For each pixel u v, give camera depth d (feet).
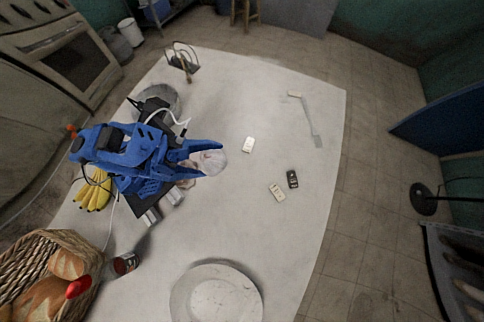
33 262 0.937
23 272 0.914
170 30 6.314
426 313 2.620
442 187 3.616
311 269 1.071
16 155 2.884
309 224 1.200
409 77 5.441
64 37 2.831
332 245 3.215
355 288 2.809
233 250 1.137
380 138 4.221
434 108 2.864
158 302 0.968
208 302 0.975
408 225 3.261
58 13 2.683
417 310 2.629
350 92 4.863
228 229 1.194
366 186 3.697
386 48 5.639
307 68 5.227
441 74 4.672
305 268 1.076
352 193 3.642
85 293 0.846
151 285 1.016
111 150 0.554
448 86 4.355
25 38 2.483
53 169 3.757
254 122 1.539
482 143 3.174
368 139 4.202
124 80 5.124
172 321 0.917
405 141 4.198
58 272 0.874
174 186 1.245
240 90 1.689
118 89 4.964
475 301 2.497
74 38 2.978
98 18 4.302
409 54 5.367
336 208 3.521
